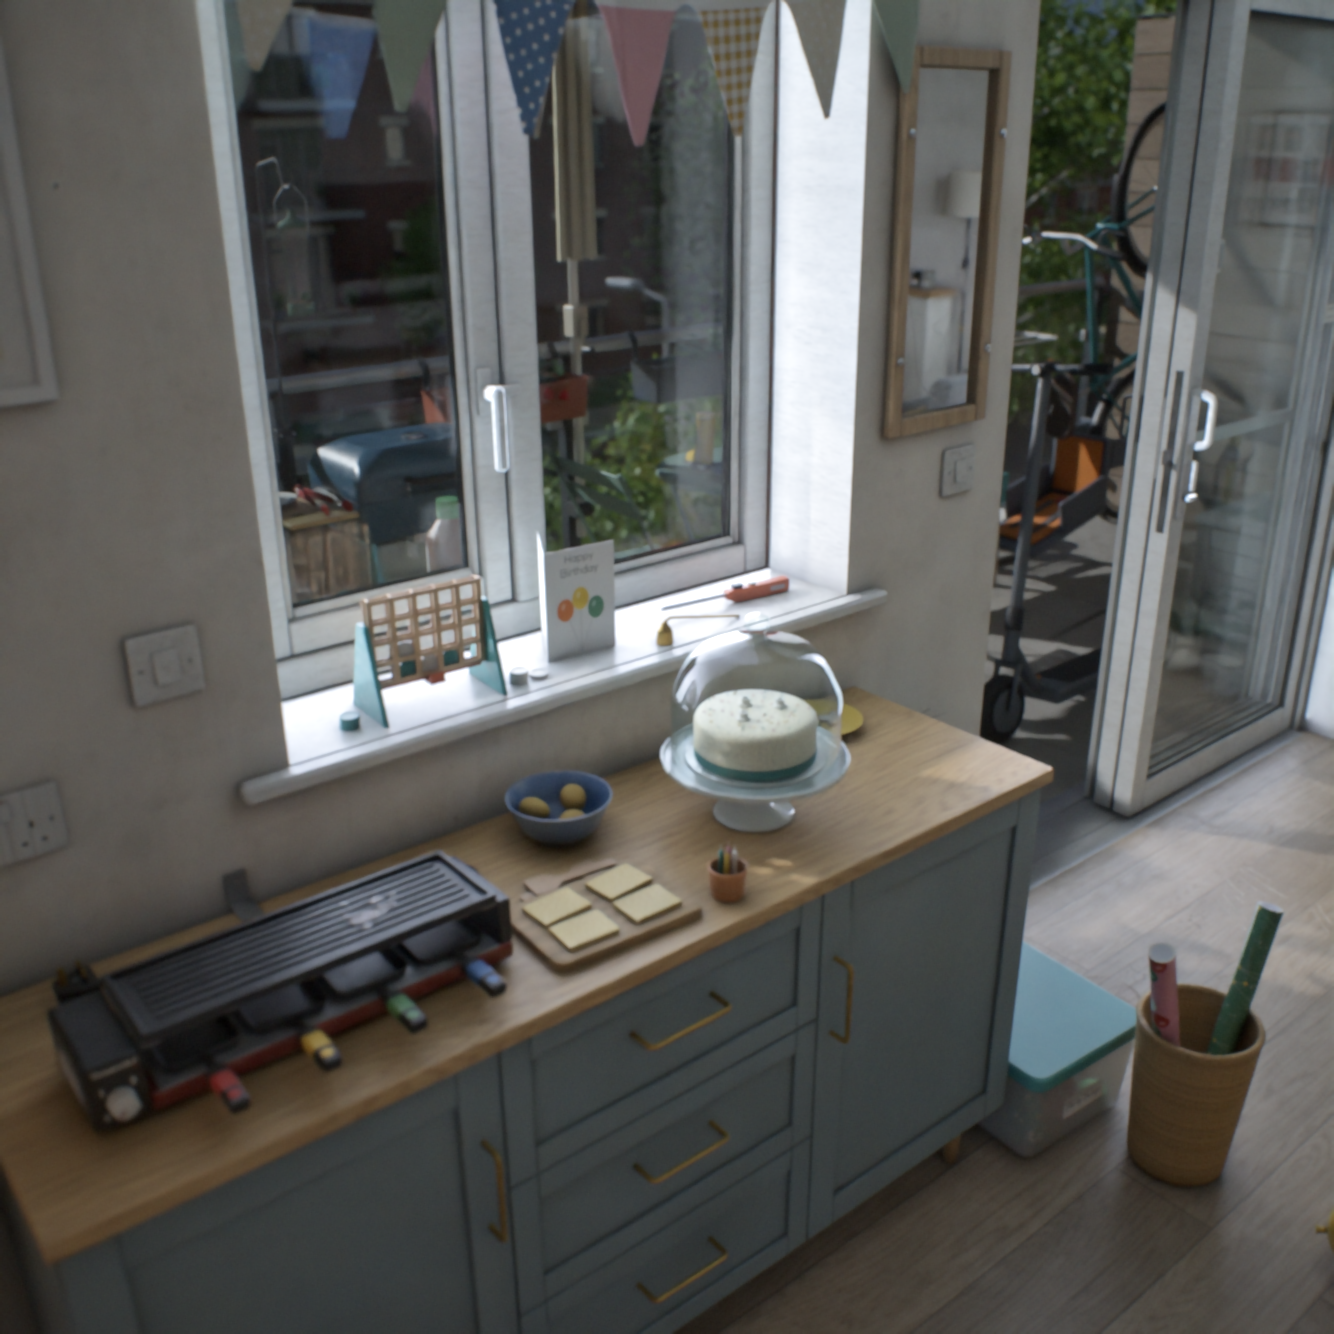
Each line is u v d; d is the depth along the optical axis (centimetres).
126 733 155.0
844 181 207.1
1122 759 346.9
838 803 194.5
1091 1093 238.7
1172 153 299.3
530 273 194.9
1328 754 385.0
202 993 136.4
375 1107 137.0
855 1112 200.6
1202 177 290.7
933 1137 217.0
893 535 233.5
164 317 143.8
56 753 150.3
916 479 233.0
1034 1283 209.0
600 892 168.8
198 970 140.2
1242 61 282.3
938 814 190.9
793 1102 188.0
